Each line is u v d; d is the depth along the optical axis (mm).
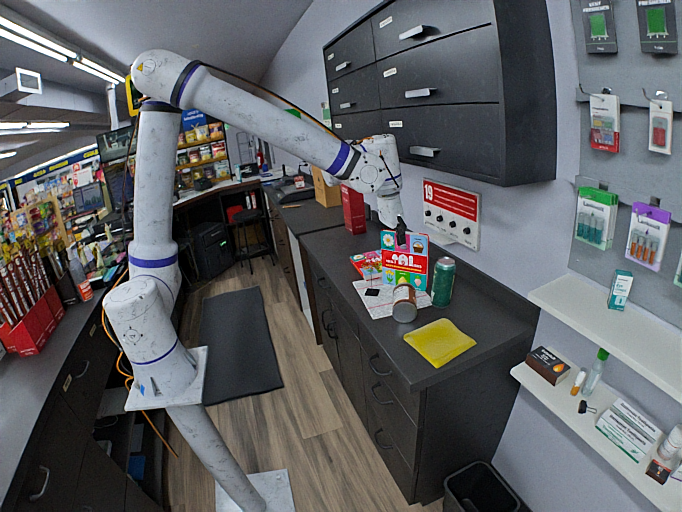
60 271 1132
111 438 1083
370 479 1295
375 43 972
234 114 653
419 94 797
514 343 837
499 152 626
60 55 1346
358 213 1660
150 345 693
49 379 694
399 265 1116
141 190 750
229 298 3047
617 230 538
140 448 1344
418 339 855
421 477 970
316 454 1459
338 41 1251
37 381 677
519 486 977
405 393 860
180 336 2518
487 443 1053
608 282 583
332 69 1407
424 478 982
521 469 967
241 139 11024
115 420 1189
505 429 1059
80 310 1103
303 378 2000
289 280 2869
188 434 840
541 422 862
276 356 2224
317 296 1847
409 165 1378
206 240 3359
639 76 378
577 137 591
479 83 613
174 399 727
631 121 435
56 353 820
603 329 500
